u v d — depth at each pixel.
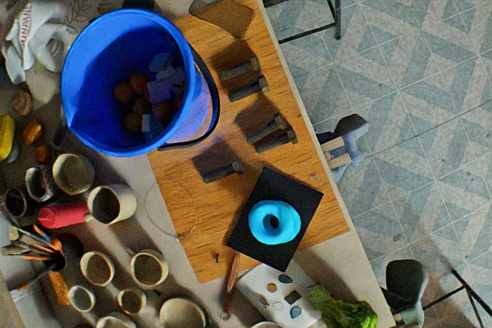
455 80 1.855
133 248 0.853
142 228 0.890
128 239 0.882
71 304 0.821
